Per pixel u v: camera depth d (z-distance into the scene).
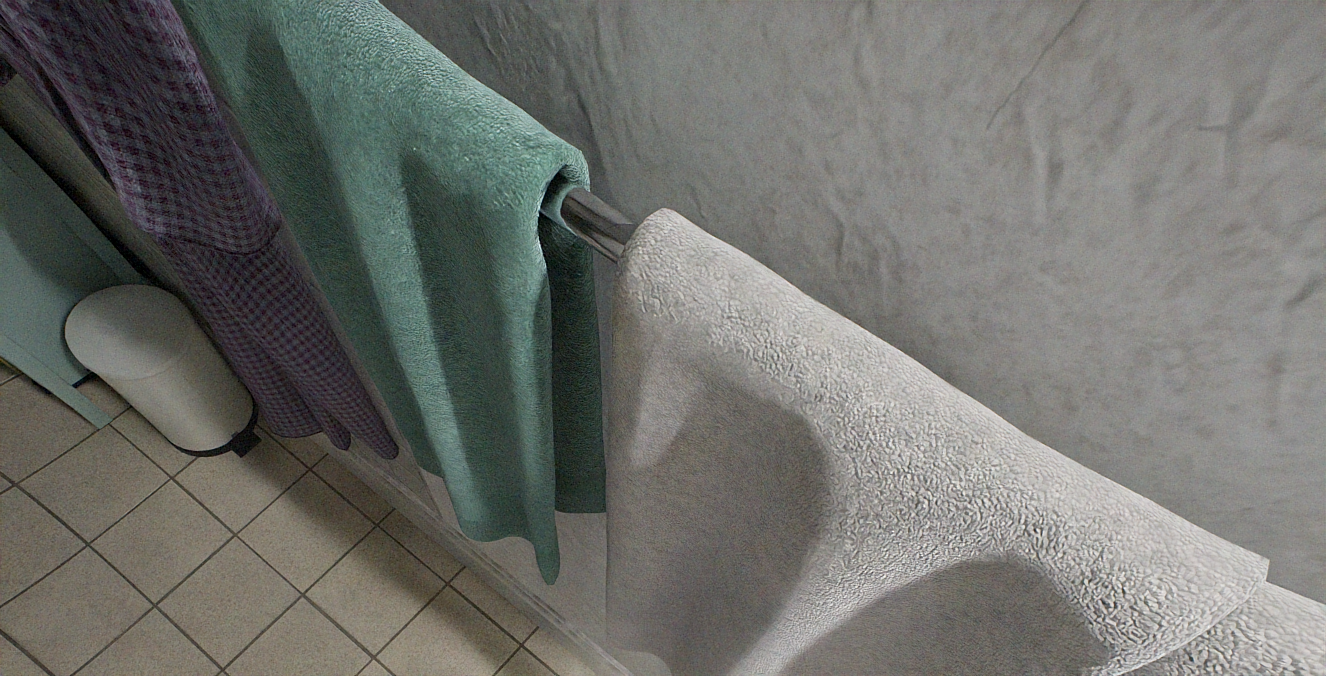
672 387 0.335
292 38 0.343
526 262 0.343
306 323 0.872
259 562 1.511
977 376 0.332
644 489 0.429
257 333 0.854
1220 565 0.246
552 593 1.234
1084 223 0.260
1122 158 0.244
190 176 0.640
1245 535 0.311
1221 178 0.237
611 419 0.400
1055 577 0.265
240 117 0.435
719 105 0.317
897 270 0.318
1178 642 0.252
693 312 0.294
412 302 0.439
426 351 0.480
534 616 1.422
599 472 0.617
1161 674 0.270
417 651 1.451
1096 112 0.241
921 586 0.327
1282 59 0.222
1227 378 0.271
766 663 0.479
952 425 0.266
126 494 1.559
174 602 1.479
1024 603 0.288
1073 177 0.253
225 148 0.621
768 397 0.297
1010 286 0.291
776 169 0.321
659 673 1.150
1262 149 0.231
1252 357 0.263
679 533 0.466
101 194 1.241
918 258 0.308
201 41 0.393
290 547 1.523
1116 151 0.244
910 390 0.270
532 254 0.337
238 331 0.945
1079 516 0.253
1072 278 0.274
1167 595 0.248
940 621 0.350
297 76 0.352
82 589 1.485
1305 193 0.234
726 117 0.319
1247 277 0.249
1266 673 0.249
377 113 0.336
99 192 1.239
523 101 0.397
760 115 0.308
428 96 0.320
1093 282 0.271
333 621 1.471
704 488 0.401
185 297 1.436
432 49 0.328
